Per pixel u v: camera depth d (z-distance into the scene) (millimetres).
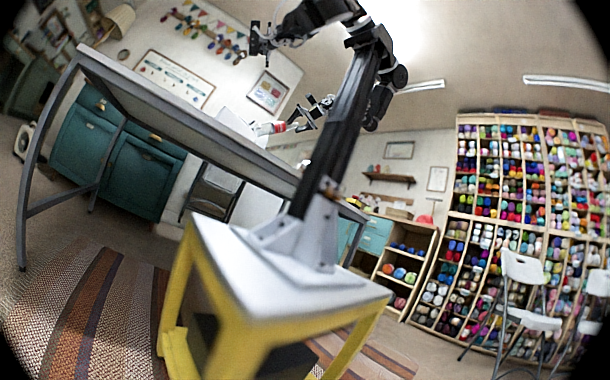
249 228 2223
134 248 745
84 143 666
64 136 541
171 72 1274
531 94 668
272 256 275
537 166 715
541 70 410
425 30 956
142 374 180
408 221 1505
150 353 264
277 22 1474
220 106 1644
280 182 939
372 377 466
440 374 436
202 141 714
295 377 275
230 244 273
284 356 290
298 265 283
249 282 169
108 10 1014
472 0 451
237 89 1716
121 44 879
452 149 1778
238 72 1687
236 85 1702
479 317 731
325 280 249
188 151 1074
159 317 431
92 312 230
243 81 1738
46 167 525
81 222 540
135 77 298
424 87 1511
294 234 325
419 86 1537
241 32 1589
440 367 500
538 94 595
